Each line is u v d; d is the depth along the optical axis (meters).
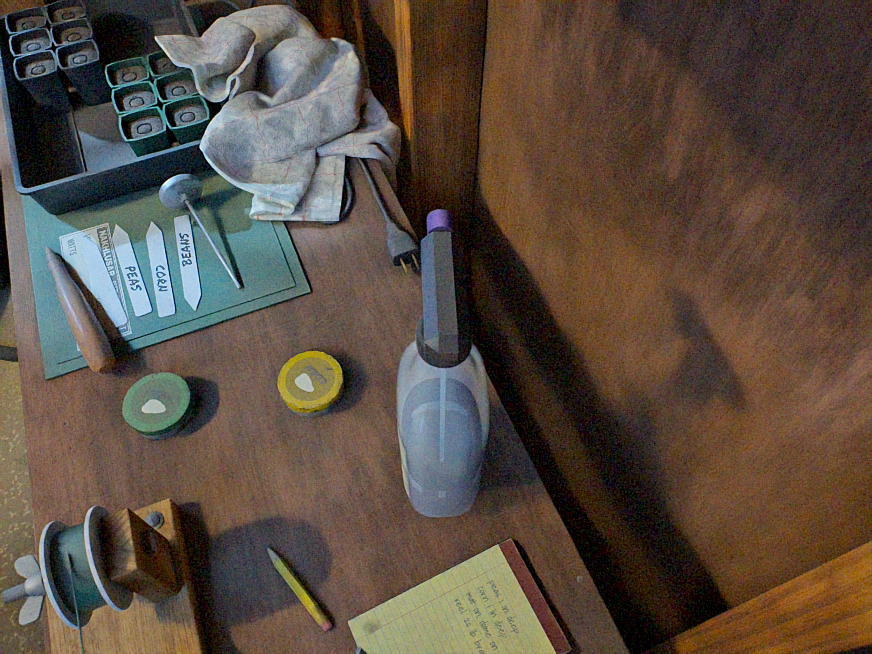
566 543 0.540
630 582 0.838
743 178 0.421
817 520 0.462
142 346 0.635
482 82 0.763
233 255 0.691
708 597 0.653
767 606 0.389
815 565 0.480
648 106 0.489
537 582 0.524
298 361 0.607
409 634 0.499
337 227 0.716
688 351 0.544
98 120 0.797
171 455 0.580
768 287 0.432
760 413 0.482
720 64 0.408
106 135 0.783
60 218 0.718
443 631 0.500
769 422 0.476
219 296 0.664
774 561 0.527
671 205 0.502
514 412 1.079
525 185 0.743
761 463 0.501
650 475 0.685
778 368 0.449
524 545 0.539
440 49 0.703
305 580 0.525
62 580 0.424
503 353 1.030
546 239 0.738
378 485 0.566
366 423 0.596
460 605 0.509
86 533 0.430
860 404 0.392
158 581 0.466
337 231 0.713
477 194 0.904
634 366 0.641
